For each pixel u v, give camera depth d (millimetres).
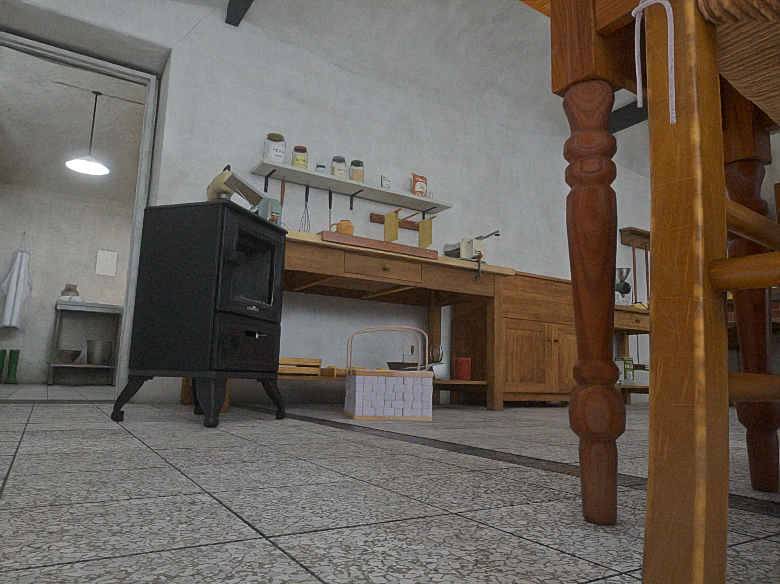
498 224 4476
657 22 396
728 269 341
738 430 2255
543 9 872
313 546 556
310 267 2730
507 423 2278
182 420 1975
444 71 4228
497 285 3373
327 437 1561
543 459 1237
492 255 4399
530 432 1894
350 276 2844
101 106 5336
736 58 436
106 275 6639
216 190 2976
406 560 521
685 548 313
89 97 5176
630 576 496
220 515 666
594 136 730
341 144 3774
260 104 3493
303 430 1739
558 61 781
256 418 2165
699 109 368
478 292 3293
